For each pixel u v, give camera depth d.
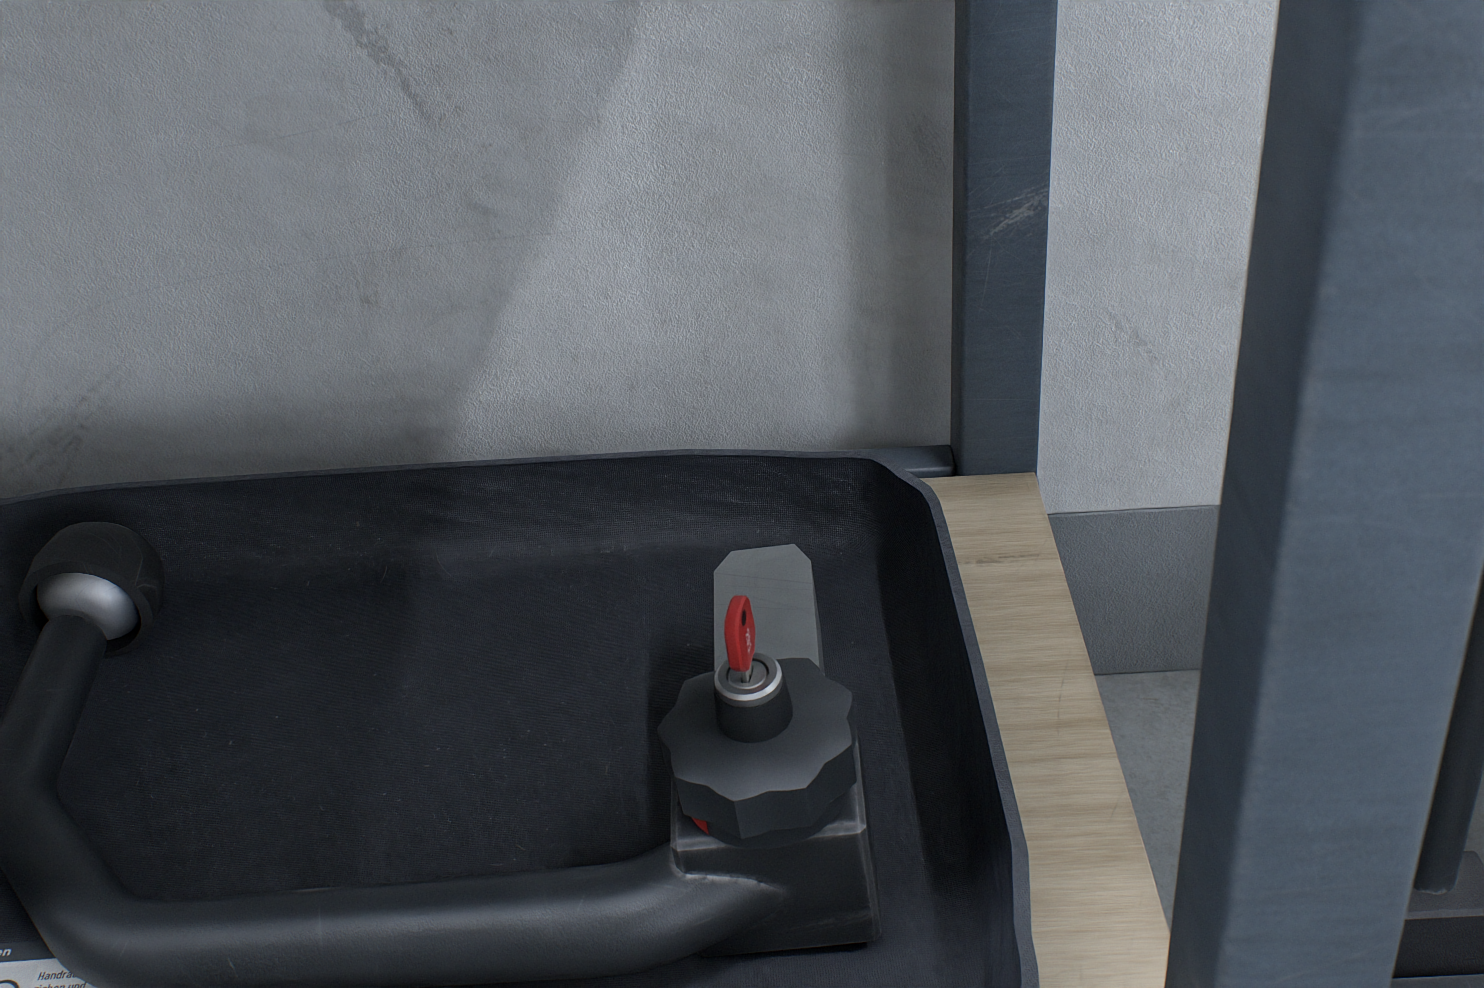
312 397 0.905
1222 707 0.355
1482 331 0.285
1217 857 0.366
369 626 0.764
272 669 0.742
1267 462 0.312
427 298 0.873
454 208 0.846
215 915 0.571
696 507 0.797
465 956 0.557
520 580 0.786
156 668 0.747
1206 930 0.380
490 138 0.826
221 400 0.905
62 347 0.887
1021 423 0.831
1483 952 0.636
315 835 0.653
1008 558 0.785
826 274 0.868
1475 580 0.314
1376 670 0.325
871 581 0.768
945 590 0.703
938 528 0.716
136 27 0.794
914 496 0.755
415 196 0.842
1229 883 0.359
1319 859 0.352
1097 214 0.852
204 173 0.835
